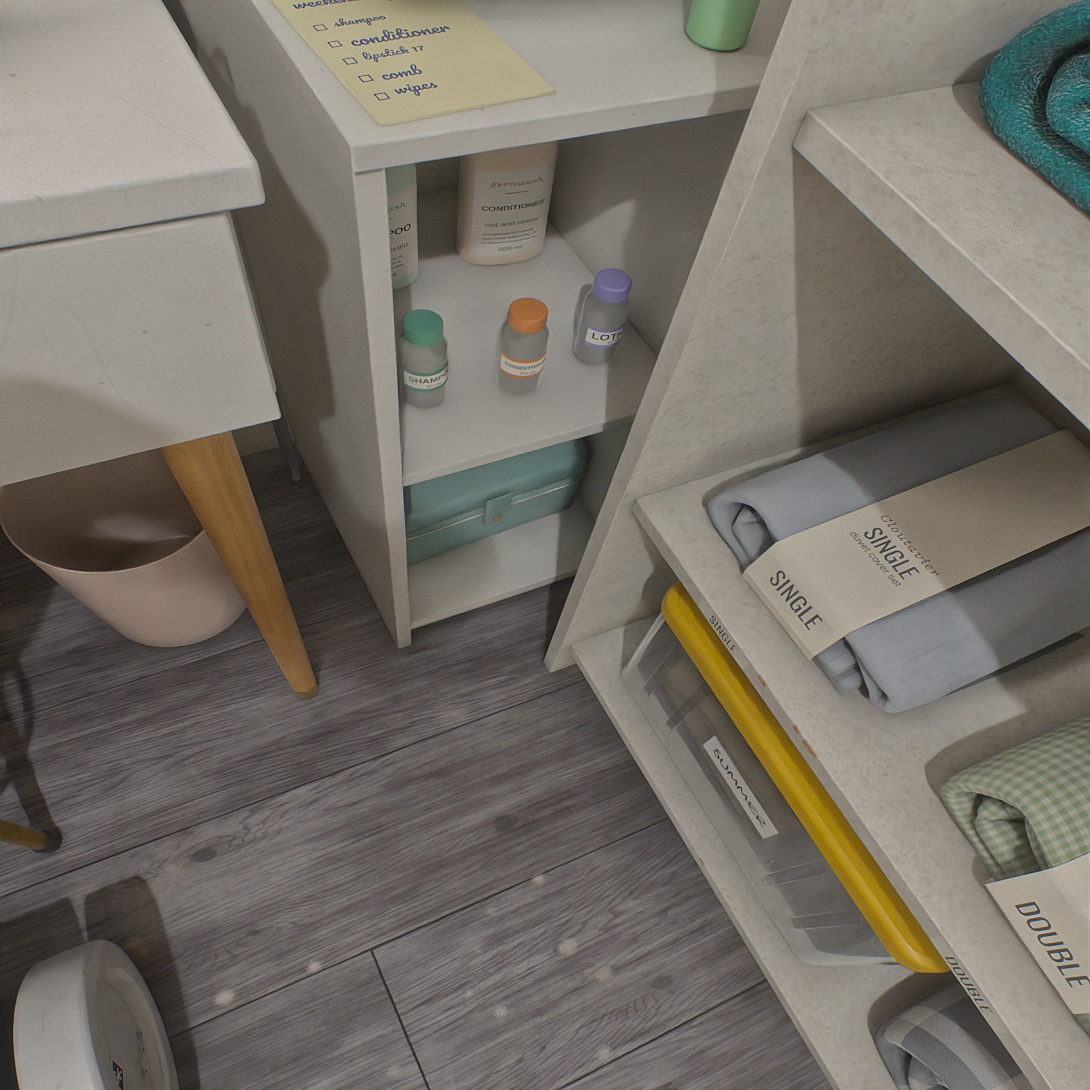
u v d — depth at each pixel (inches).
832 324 20.39
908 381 25.51
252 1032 30.64
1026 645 22.39
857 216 16.83
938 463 24.35
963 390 28.15
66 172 10.90
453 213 32.78
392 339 20.05
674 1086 31.20
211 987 31.23
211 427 15.93
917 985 30.69
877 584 21.79
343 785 35.56
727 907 31.63
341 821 34.80
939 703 22.53
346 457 30.08
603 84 16.79
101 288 12.29
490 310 30.25
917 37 13.22
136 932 31.90
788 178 14.96
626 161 27.05
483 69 16.49
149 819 34.03
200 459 19.21
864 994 30.34
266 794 35.03
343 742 36.51
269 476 43.19
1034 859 19.40
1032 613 22.33
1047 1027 18.65
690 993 32.88
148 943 31.75
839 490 23.22
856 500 23.16
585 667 35.81
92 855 33.11
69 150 11.13
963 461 24.47
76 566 36.30
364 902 33.30
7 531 30.11
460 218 29.84
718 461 25.04
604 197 29.04
